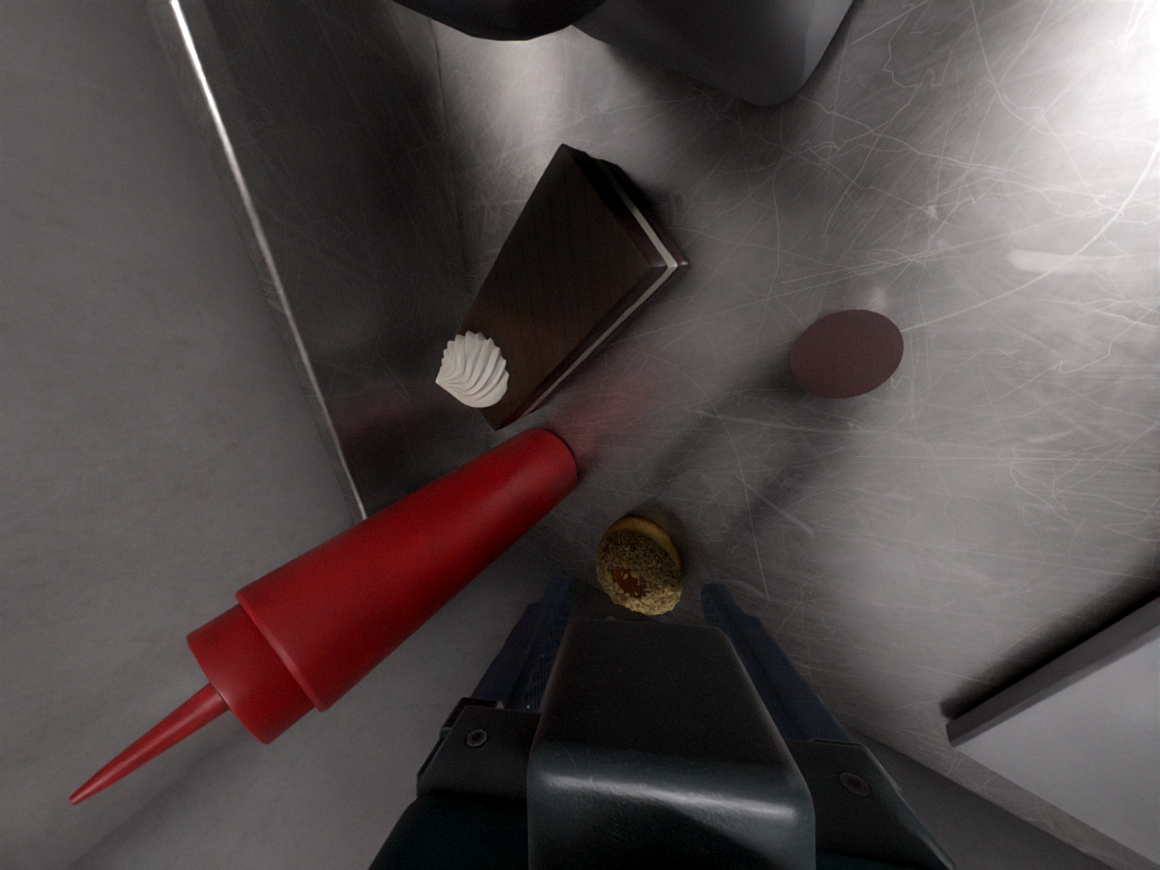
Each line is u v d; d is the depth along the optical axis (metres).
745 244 0.131
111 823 0.170
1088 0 0.078
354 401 0.181
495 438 0.265
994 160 0.093
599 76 0.135
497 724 0.073
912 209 0.105
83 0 0.108
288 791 0.184
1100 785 0.127
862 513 0.146
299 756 0.197
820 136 0.109
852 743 0.076
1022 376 0.106
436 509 0.160
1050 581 0.122
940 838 0.170
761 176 0.121
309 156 0.140
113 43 0.114
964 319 0.108
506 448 0.206
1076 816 0.136
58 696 0.144
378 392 0.190
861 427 0.134
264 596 0.118
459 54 0.162
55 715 0.145
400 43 0.154
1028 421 0.109
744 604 0.199
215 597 0.179
